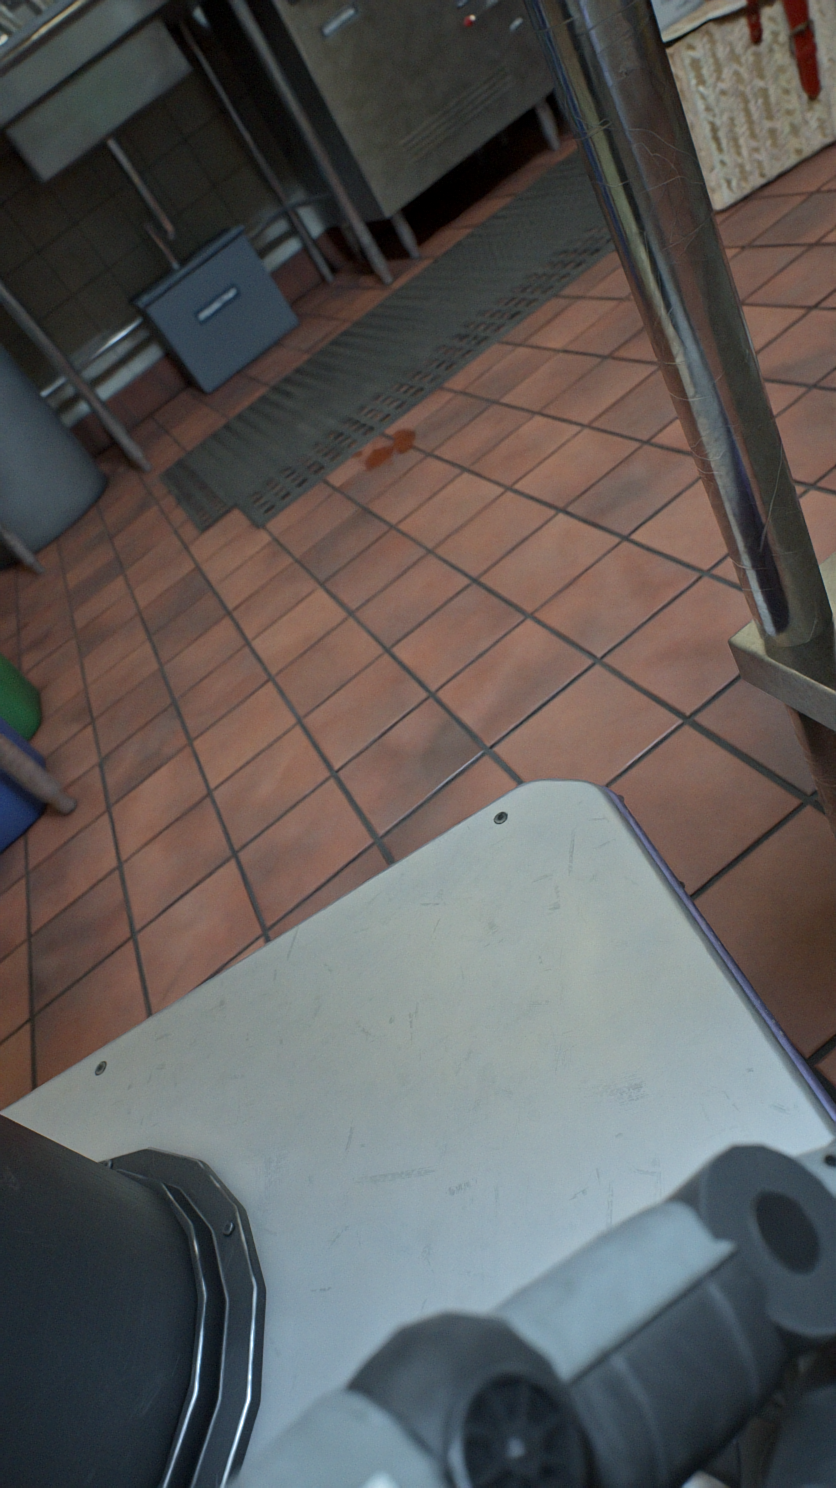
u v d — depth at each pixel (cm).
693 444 40.9
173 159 290.4
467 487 143.8
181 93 283.4
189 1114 44.5
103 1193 34.5
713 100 156.2
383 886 48.4
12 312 233.2
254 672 138.2
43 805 143.4
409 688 112.5
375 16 235.3
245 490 201.4
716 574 96.7
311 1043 43.5
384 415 187.1
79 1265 30.8
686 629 93.0
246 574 167.8
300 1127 40.5
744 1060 32.3
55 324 297.5
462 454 153.6
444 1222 34.0
